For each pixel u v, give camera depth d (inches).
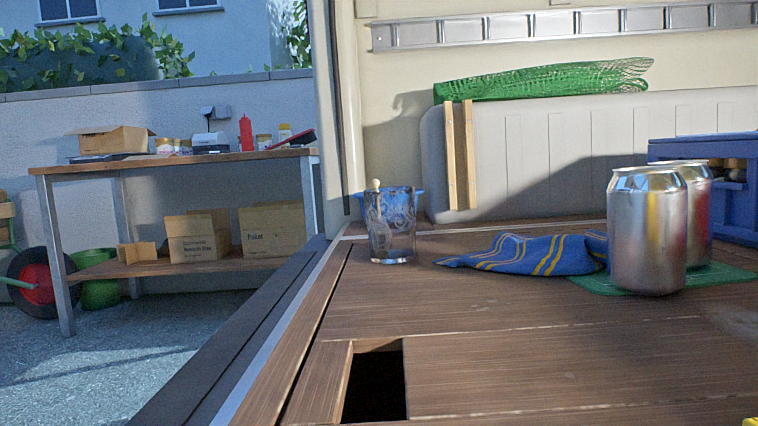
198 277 96.51
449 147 32.36
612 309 14.50
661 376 10.17
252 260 76.96
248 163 93.27
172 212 94.73
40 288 81.93
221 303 87.67
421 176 42.44
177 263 78.26
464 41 40.23
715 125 33.10
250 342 18.16
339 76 37.37
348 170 38.56
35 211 94.97
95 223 95.19
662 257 14.52
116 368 61.07
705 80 41.35
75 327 78.79
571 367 10.93
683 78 41.36
